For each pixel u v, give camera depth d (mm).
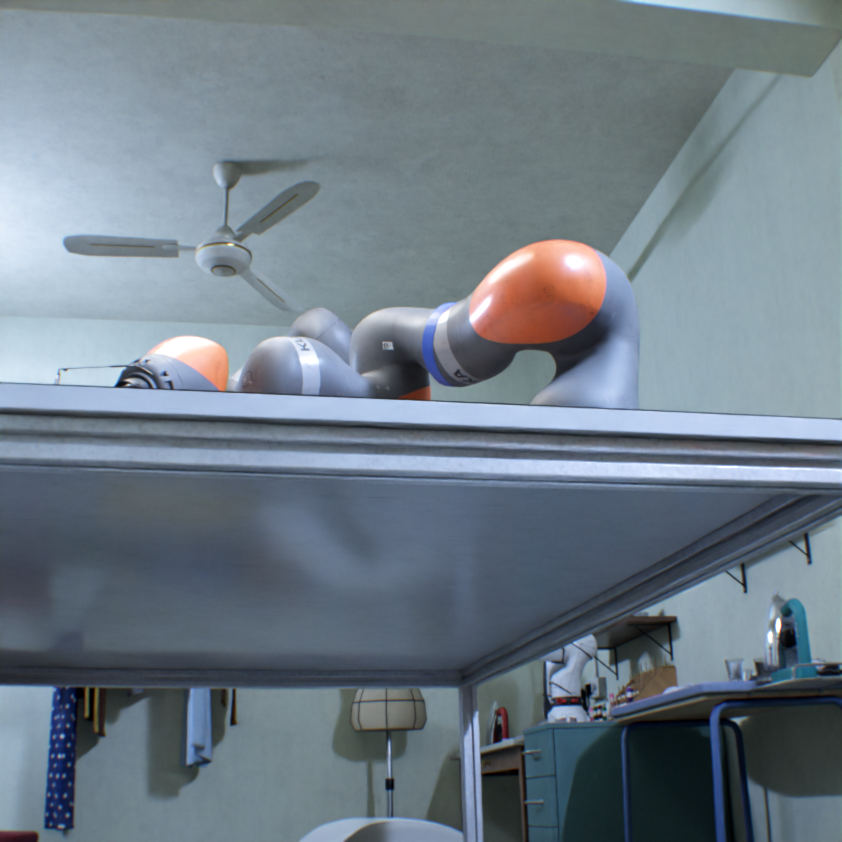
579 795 3539
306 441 1004
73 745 4617
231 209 4577
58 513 1278
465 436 1034
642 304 4628
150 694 4993
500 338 1677
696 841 3550
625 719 3315
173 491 1203
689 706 2946
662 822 3553
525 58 3692
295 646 2343
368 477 1030
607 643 4683
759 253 3566
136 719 4946
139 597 1781
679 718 3382
